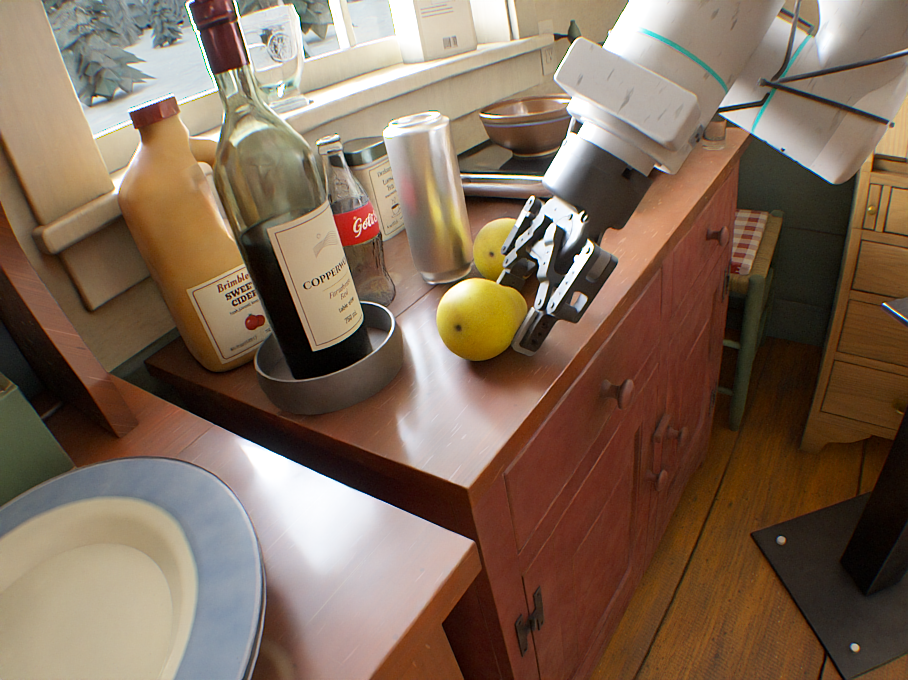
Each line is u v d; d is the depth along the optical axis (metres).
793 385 1.569
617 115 0.350
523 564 0.531
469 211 0.760
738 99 0.412
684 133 0.347
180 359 0.575
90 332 0.541
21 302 0.352
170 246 0.443
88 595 0.270
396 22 0.859
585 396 0.552
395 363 0.468
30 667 0.237
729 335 1.812
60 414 0.455
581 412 0.554
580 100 0.378
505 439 0.391
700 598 1.123
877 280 1.016
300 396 0.438
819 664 0.954
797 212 1.485
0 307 0.423
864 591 1.020
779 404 1.520
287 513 0.314
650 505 0.958
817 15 1.132
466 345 0.439
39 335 0.375
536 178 0.706
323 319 0.429
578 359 0.461
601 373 0.574
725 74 0.345
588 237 0.411
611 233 0.629
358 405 0.452
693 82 0.342
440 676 0.341
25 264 0.346
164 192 0.420
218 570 0.249
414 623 0.248
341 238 0.517
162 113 0.419
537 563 0.561
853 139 0.372
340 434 0.427
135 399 0.447
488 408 0.421
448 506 0.432
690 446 1.184
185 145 0.433
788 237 1.546
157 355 0.594
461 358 0.478
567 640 0.766
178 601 0.251
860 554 1.019
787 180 1.446
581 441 0.575
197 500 0.289
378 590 0.264
